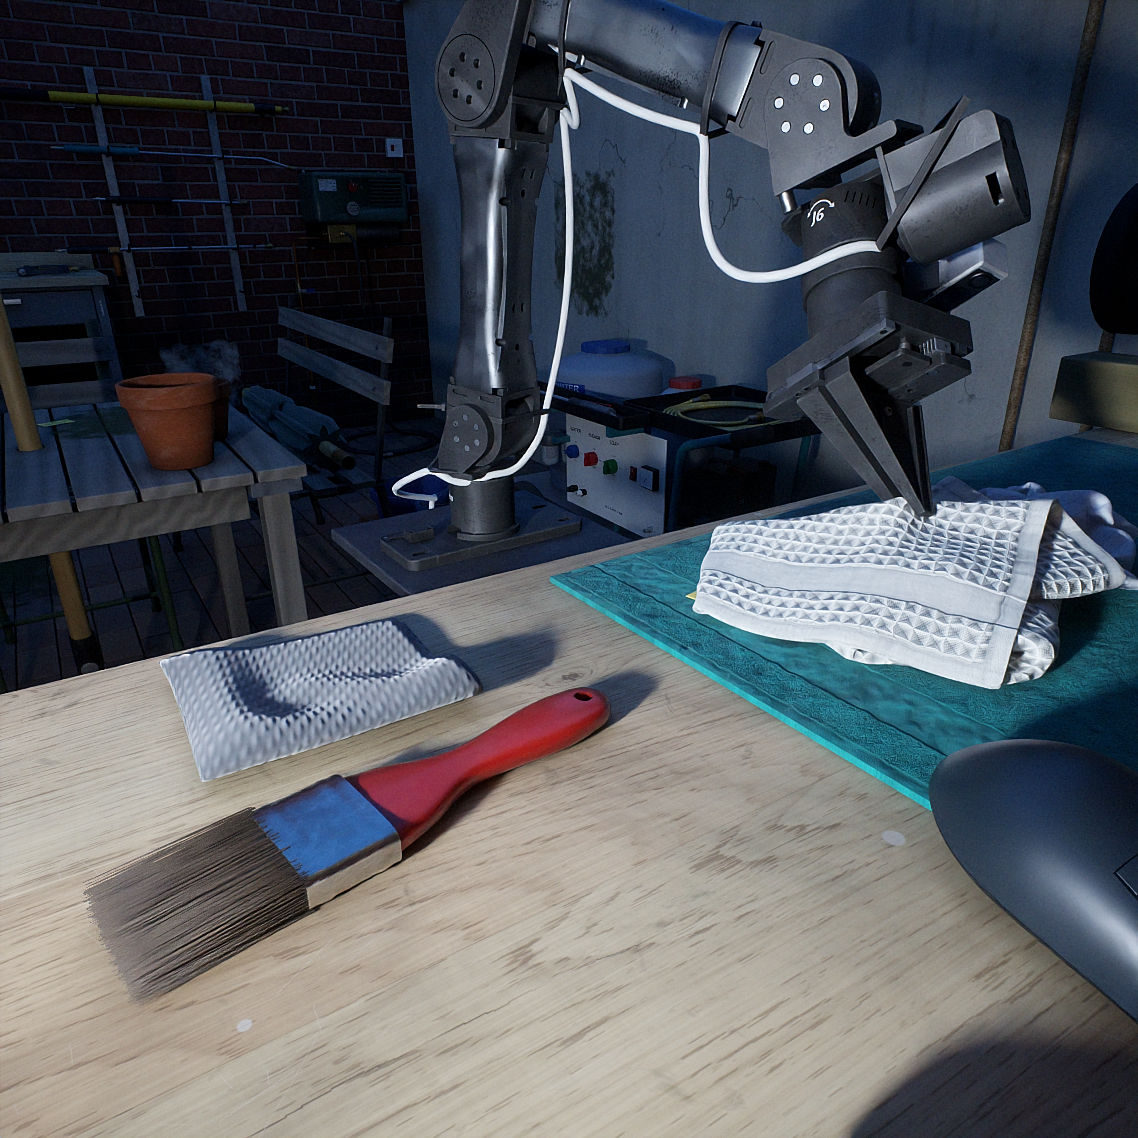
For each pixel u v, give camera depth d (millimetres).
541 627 498
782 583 493
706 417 2276
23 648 2385
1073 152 1803
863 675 433
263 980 270
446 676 405
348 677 427
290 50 4104
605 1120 227
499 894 302
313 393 4652
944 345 478
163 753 385
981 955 275
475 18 589
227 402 1605
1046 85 1821
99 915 283
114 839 332
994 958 274
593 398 2335
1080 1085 235
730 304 2762
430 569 739
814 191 2385
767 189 2528
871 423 487
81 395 2267
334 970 273
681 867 313
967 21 1933
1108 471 762
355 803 324
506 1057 244
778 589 490
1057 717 395
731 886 304
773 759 374
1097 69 1735
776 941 281
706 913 292
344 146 4366
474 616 513
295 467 1436
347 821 315
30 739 398
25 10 3565
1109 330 962
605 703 396
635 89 2935
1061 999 260
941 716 397
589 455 2412
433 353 4922
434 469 753
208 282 4244
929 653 431
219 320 4322
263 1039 250
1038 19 1809
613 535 812
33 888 309
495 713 412
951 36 1971
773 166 515
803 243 543
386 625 488
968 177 467
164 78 3881
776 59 504
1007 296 1985
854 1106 229
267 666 445
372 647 463
